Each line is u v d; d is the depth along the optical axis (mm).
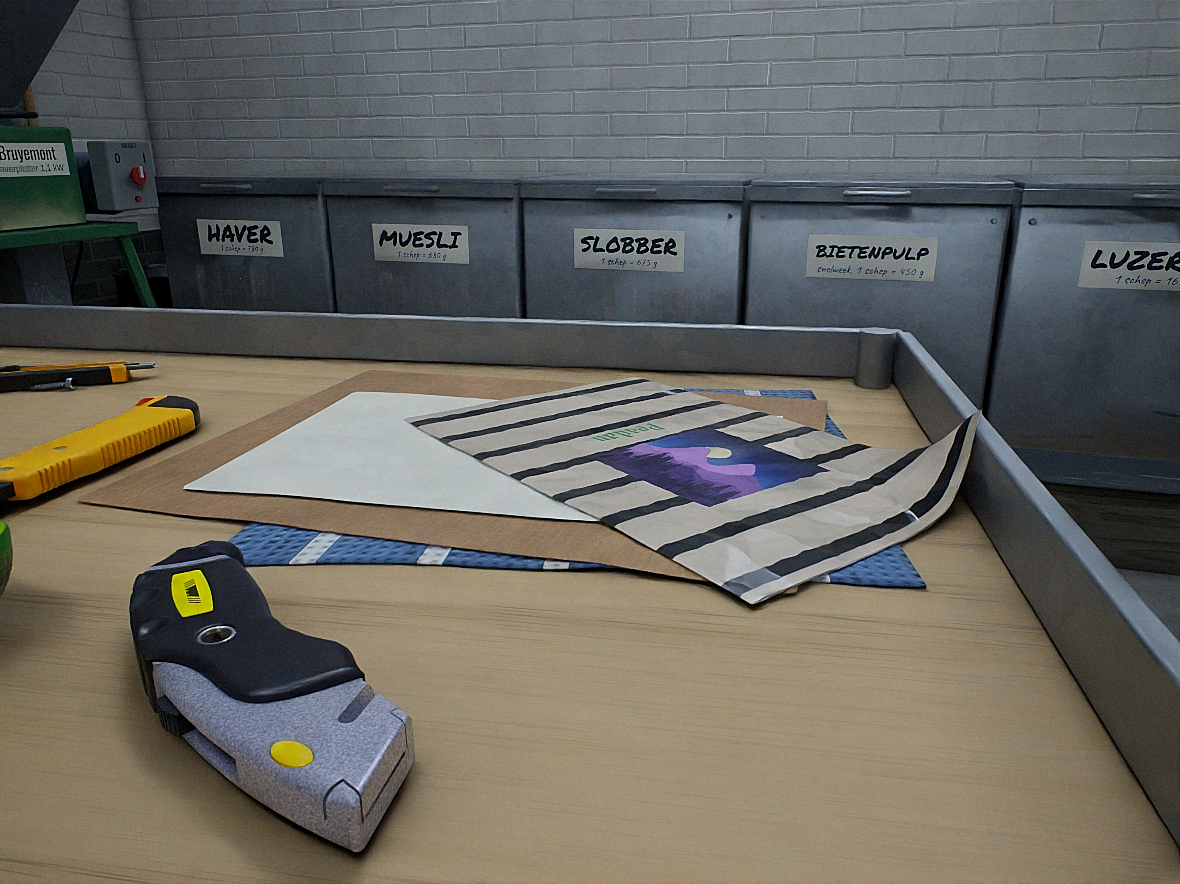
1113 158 2161
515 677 275
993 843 209
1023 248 1765
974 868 201
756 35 2317
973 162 2256
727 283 1966
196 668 243
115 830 213
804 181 1840
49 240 1965
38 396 591
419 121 2673
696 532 366
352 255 2232
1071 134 2172
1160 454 1806
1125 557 1927
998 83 2185
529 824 215
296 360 690
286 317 689
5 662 284
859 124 2309
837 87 2297
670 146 2472
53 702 263
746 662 282
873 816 217
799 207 1870
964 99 2218
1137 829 213
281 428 517
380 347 684
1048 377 1825
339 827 198
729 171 2444
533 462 450
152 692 251
